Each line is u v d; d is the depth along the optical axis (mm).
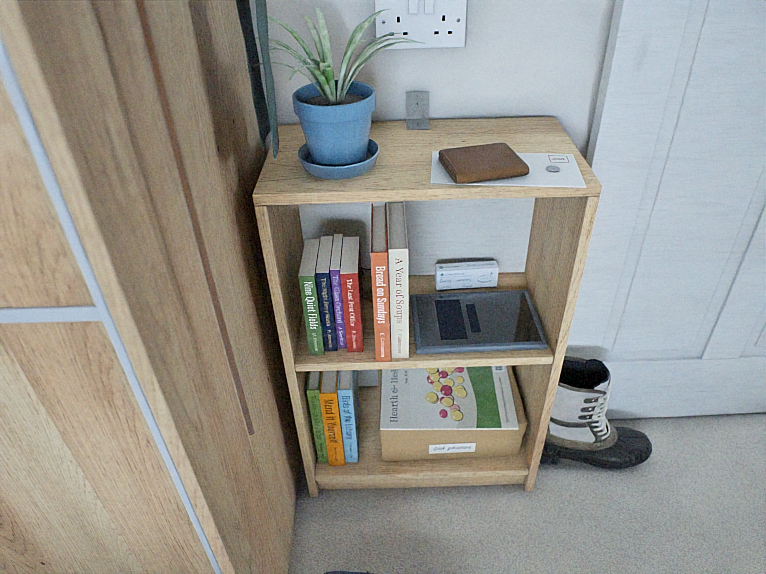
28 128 425
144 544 838
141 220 505
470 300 1122
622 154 972
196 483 629
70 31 390
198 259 657
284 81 987
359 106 776
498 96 1008
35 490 751
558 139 931
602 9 920
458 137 946
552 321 1012
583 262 881
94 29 424
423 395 1235
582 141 1062
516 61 971
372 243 897
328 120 774
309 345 1013
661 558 1123
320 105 819
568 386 1129
